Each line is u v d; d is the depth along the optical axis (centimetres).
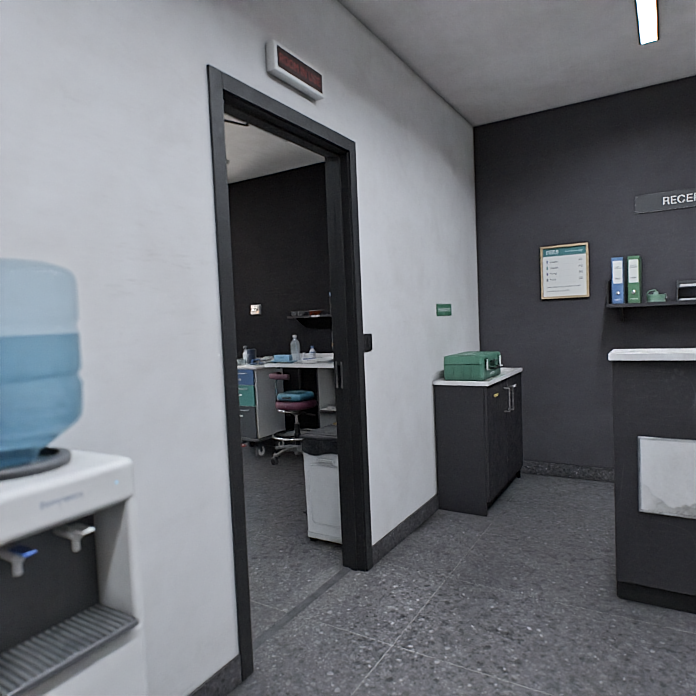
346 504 267.8
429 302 340.3
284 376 462.3
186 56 169.2
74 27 137.1
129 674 107.2
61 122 133.9
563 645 199.7
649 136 359.4
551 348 401.4
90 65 140.8
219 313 180.6
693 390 209.2
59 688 94.9
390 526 289.8
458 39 287.0
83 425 138.2
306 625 220.2
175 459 163.9
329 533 296.4
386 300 288.2
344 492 268.0
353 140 259.3
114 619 107.3
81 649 97.7
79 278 137.6
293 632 215.6
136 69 153.1
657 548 219.5
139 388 153.0
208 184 176.8
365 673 188.7
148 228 156.1
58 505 95.1
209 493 175.9
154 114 158.4
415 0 250.1
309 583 255.6
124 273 149.1
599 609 222.7
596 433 389.0
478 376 329.8
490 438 331.4
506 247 413.7
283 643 208.5
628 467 223.0
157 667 157.4
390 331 292.0
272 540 308.3
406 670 189.4
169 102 163.2
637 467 221.3
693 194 348.1
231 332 183.6
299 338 523.6
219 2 182.0
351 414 262.7
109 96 145.6
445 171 367.2
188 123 169.6
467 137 408.8
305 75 217.3
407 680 184.1
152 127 157.7
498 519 325.4
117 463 105.9
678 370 211.4
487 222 420.0
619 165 369.8
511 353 417.2
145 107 155.6
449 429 339.2
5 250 122.3
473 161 421.0
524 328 410.7
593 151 377.6
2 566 98.2
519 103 377.9
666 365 213.4
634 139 364.1
